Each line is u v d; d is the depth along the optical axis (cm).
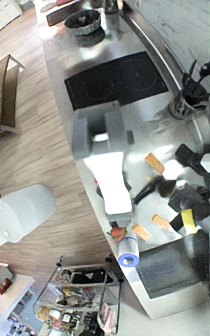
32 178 163.5
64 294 105.6
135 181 63.2
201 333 32.0
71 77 63.6
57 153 157.3
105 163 21.7
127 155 63.1
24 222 95.6
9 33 161.9
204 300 60.7
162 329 52.4
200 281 60.5
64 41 63.4
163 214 62.4
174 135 60.0
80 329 68.6
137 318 75.6
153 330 54.5
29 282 165.7
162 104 59.8
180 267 62.0
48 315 69.2
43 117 157.4
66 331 55.6
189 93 35.8
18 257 179.9
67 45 63.4
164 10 31.7
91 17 57.6
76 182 156.4
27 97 159.3
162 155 61.2
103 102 62.5
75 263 164.4
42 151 159.7
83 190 155.9
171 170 61.0
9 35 161.9
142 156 62.3
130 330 61.3
